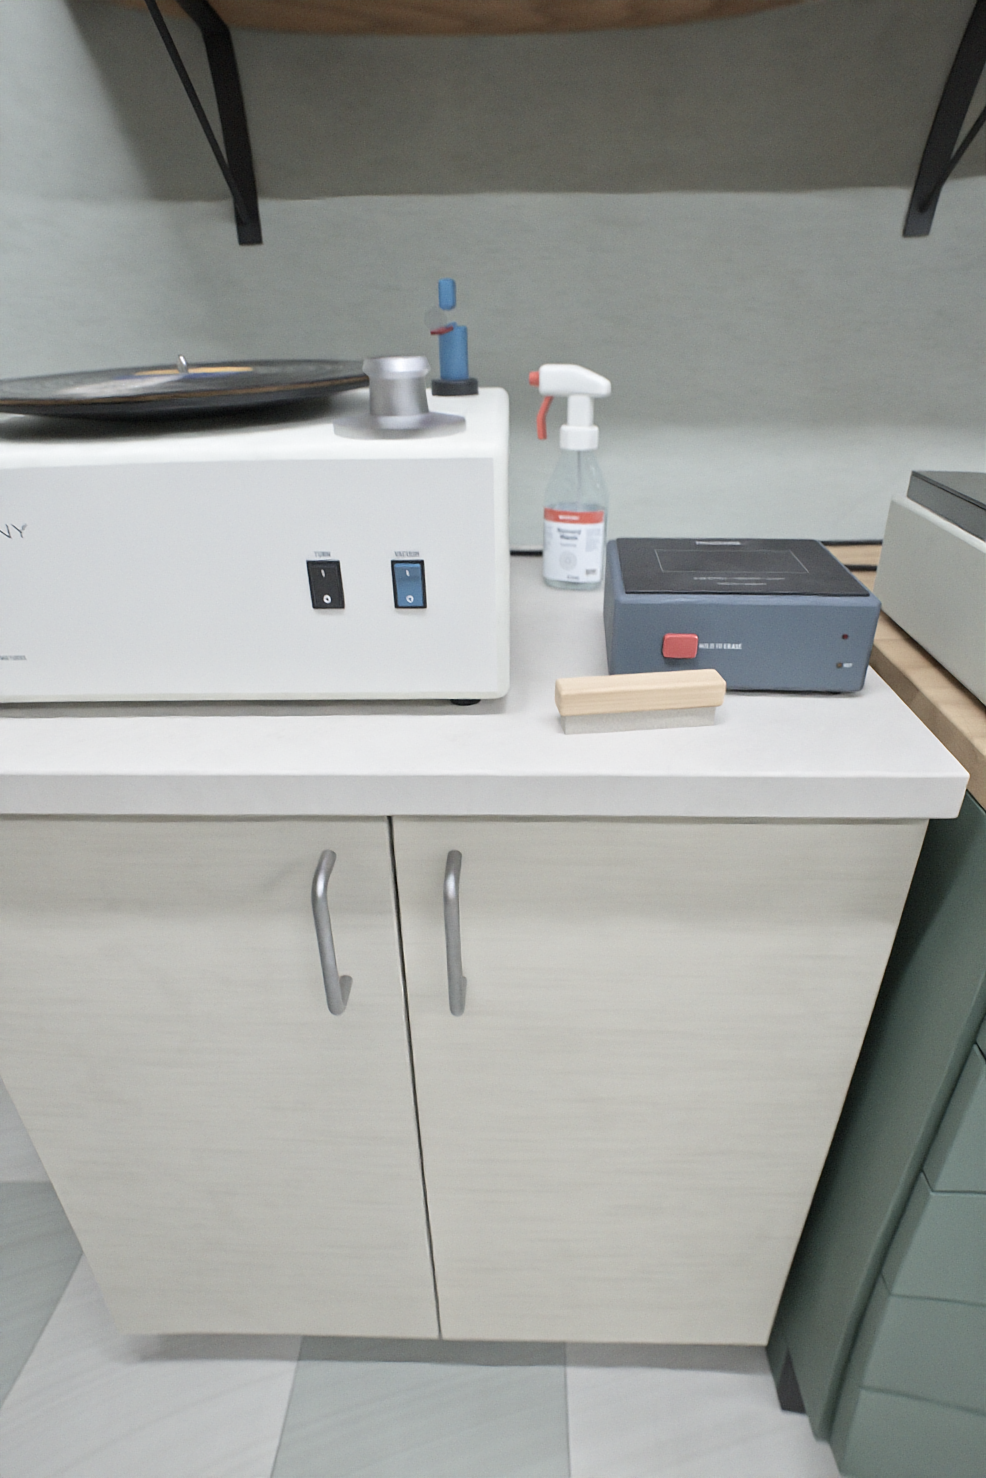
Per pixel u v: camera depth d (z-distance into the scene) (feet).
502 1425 2.756
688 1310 2.592
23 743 1.642
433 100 2.363
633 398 2.761
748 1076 2.027
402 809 1.563
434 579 1.565
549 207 2.490
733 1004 1.906
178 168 2.462
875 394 2.729
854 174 2.426
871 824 1.650
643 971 1.863
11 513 1.507
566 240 2.535
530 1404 2.805
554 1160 2.210
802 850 1.686
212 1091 2.107
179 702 1.802
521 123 2.384
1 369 2.754
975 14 2.292
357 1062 2.036
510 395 2.766
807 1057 1.989
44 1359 2.988
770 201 2.463
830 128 2.377
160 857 1.737
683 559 1.911
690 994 1.894
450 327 1.899
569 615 2.280
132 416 1.605
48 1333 3.049
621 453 2.849
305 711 1.755
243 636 1.626
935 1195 1.807
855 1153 2.159
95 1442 2.798
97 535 1.528
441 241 2.545
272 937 1.840
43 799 1.572
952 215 2.474
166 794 1.559
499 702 1.784
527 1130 2.150
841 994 1.882
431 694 1.688
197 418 1.751
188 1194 2.342
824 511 2.928
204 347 2.712
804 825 1.655
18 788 1.561
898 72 2.332
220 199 2.497
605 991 1.897
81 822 1.697
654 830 1.671
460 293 2.618
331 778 1.533
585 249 2.546
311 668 1.659
